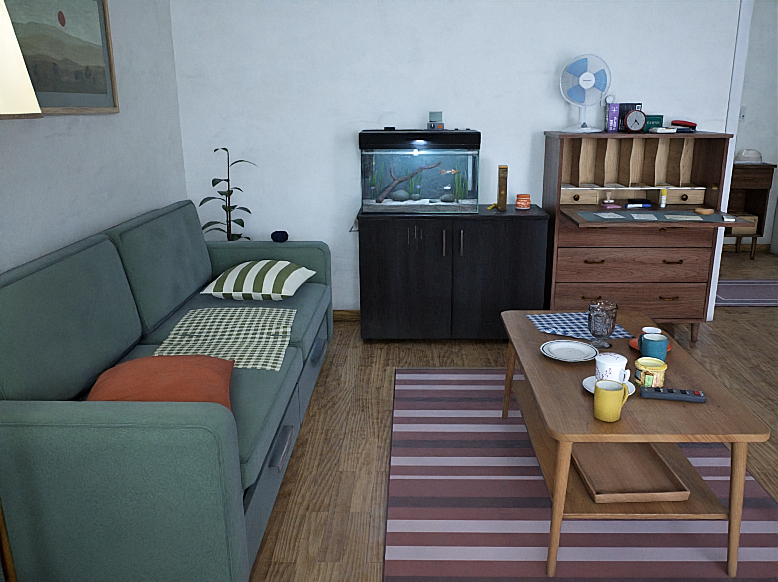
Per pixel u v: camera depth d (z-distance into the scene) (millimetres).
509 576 1824
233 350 2342
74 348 1936
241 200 3831
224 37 3584
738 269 5160
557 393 1896
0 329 1627
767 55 5331
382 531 2032
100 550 1535
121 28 2954
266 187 3807
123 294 2292
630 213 3272
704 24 3508
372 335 3603
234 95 3668
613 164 3701
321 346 2955
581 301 3543
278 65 3618
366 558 1911
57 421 1471
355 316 3998
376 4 3520
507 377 2666
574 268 3494
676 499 1852
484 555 1911
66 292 1928
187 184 3812
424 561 1888
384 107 3667
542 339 2329
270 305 2861
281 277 2914
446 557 1904
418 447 2516
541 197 3786
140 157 3169
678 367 2073
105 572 1552
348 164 3759
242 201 3832
